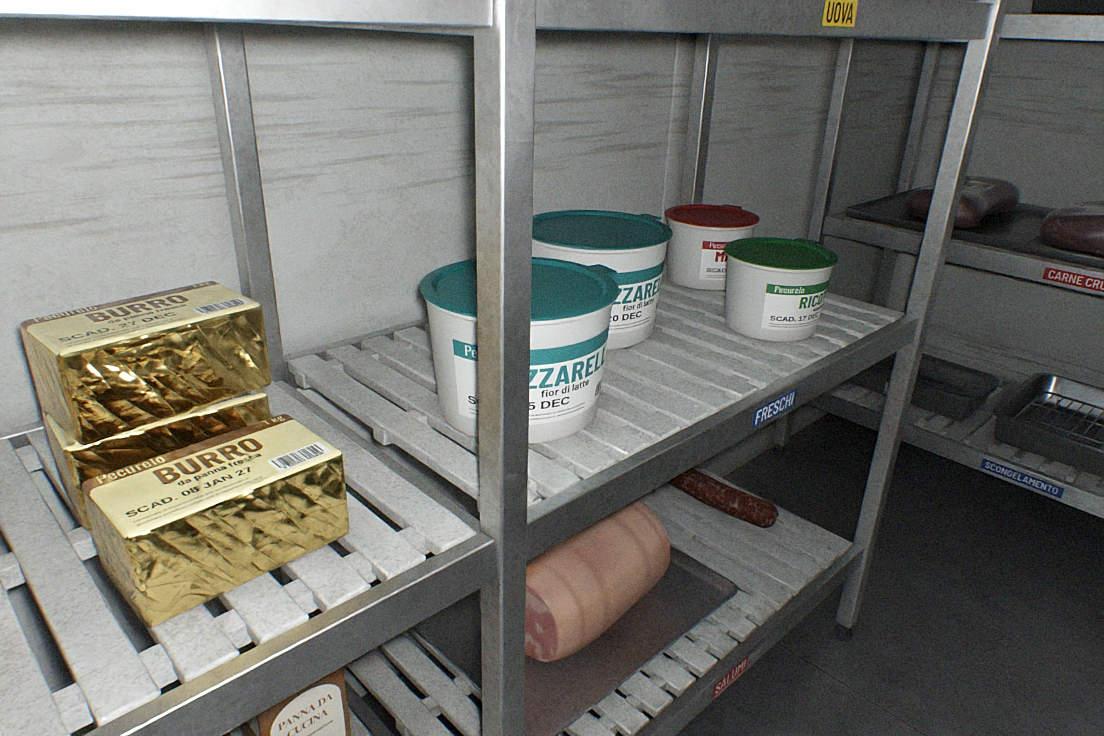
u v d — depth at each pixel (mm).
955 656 1310
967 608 1420
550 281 762
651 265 913
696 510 1332
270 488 525
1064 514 1709
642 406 819
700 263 1143
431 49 922
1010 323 1858
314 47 825
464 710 933
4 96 655
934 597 1445
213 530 504
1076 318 1755
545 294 726
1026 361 1855
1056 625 1386
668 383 858
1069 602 1444
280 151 835
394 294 997
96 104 703
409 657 1007
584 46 1088
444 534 596
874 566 1523
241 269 825
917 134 1864
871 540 1245
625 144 1211
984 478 1837
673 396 846
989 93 1763
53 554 560
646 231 957
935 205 1035
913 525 1654
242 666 471
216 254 822
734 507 1292
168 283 797
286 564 561
